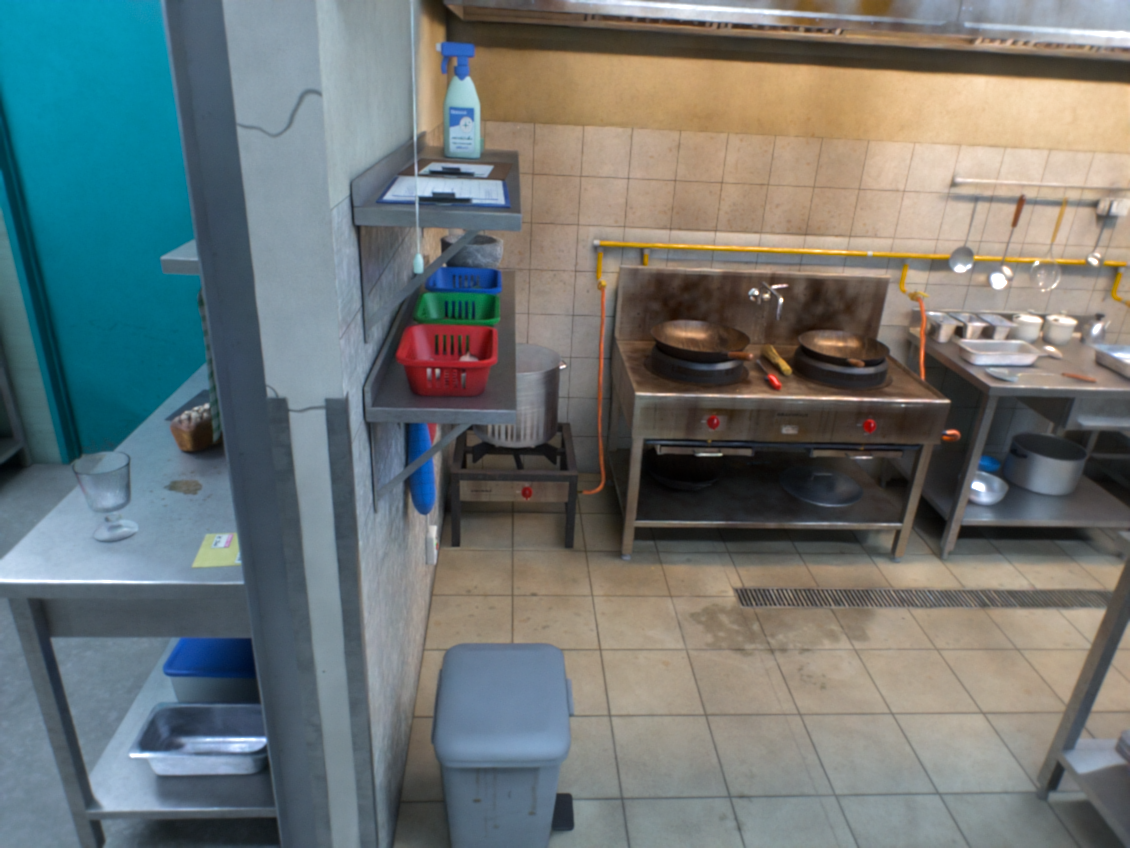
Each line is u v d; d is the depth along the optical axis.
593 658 2.642
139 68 3.081
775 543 3.358
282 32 1.049
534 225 3.342
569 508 3.162
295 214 1.146
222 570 1.577
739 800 2.153
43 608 1.617
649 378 3.063
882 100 3.220
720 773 2.233
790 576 3.140
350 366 1.317
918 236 3.465
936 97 3.228
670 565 3.166
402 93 1.861
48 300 3.431
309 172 1.124
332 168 1.154
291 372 1.245
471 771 1.742
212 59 1.114
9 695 2.360
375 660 1.646
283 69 1.067
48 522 1.702
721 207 3.359
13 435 3.588
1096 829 2.127
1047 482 3.430
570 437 3.411
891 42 2.999
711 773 2.231
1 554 3.001
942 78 3.199
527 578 3.036
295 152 1.111
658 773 2.221
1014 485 3.531
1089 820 2.152
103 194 3.265
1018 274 3.566
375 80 1.495
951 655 2.751
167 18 1.048
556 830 1.995
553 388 3.107
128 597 1.541
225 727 1.993
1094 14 2.246
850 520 3.202
